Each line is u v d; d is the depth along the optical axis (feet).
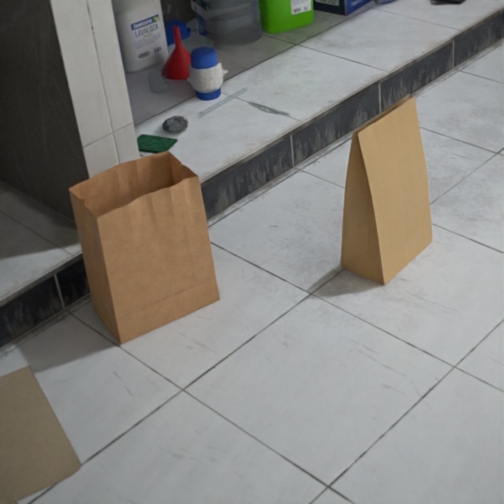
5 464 4.711
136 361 5.339
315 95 7.404
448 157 7.051
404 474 4.492
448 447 4.617
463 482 4.420
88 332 5.592
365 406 4.904
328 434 4.754
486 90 7.971
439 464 4.528
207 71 7.299
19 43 5.472
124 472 4.628
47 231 5.997
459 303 5.571
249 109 7.278
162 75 7.929
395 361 5.183
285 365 5.222
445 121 7.545
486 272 5.809
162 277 5.430
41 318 5.682
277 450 4.686
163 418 4.934
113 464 4.679
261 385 5.098
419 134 5.772
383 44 8.176
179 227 5.352
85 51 5.284
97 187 5.403
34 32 5.283
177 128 6.942
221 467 4.615
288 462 4.613
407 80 7.882
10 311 5.481
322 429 4.787
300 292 5.778
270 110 7.233
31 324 5.636
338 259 6.044
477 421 4.750
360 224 5.738
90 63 5.339
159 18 7.983
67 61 5.213
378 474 4.504
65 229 6.002
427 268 5.891
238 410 4.947
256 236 6.338
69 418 4.980
